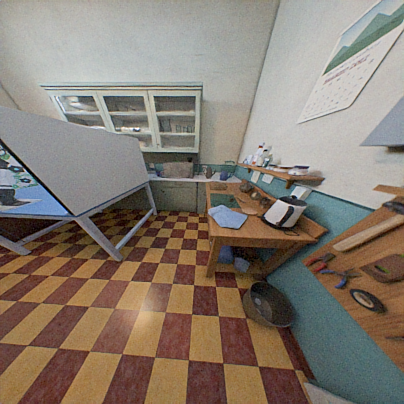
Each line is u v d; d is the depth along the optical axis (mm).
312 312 548
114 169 942
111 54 1217
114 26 1103
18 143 447
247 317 757
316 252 532
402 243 310
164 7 1025
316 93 592
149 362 586
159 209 2140
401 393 306
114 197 969
